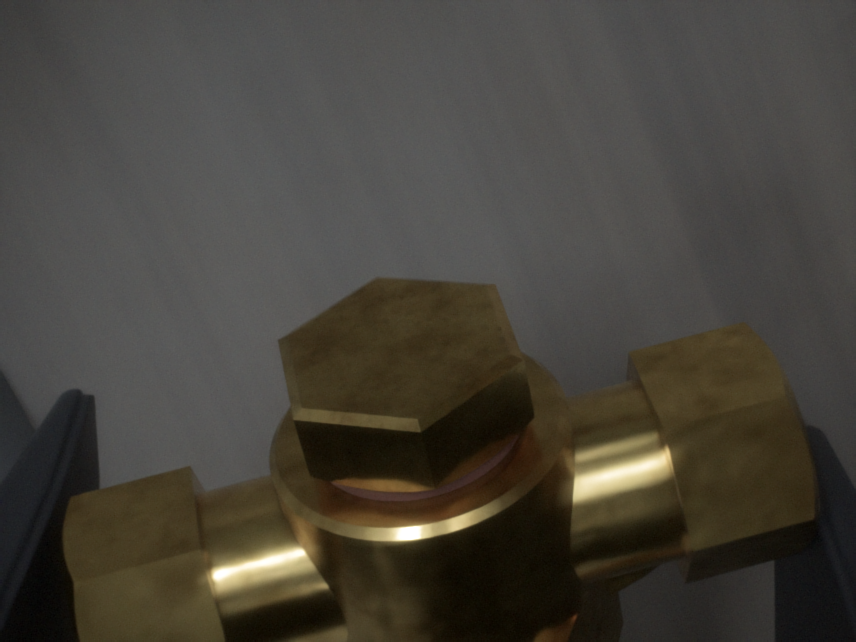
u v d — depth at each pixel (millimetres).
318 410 145
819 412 222
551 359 229
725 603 240
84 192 237
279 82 221
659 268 219
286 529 155
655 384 158
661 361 160
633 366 162
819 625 161
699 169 211
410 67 215
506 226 222
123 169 234
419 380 146
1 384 274
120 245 240
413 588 149
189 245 237
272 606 154
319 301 235
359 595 152
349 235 229
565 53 209
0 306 251
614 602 171
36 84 231
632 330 224
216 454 252
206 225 234
